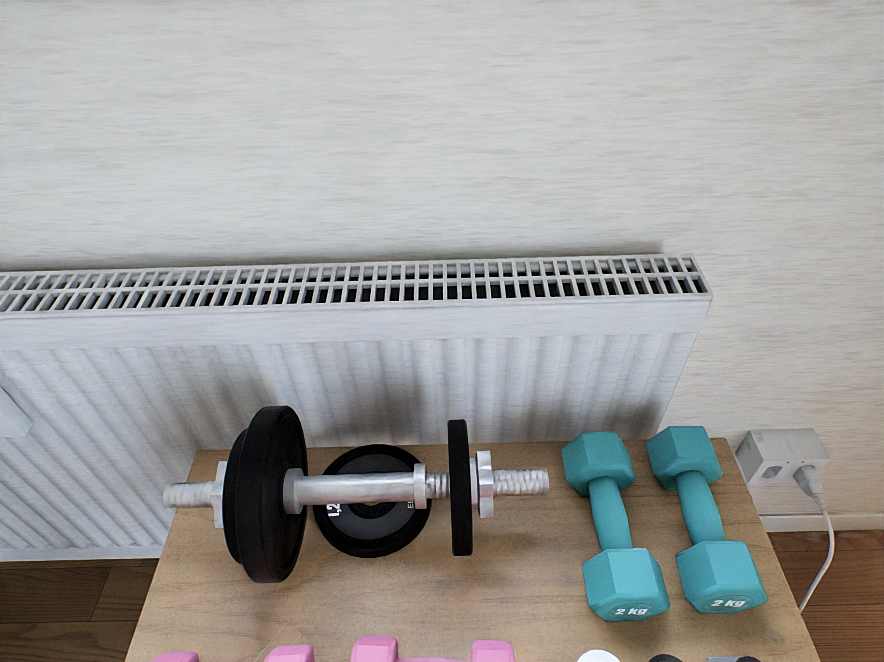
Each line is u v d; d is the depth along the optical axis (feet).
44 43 1.503
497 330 1.833
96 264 2.035
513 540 1.906
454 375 1.997
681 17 1.477
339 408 2.126
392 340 1.863
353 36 1.500
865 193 1.864
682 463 1.880
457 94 1.614
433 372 1.995
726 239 1.991
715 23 1.489
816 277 2.122
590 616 1.734
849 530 3.579
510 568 1.841
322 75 1.571
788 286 2.152
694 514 1.806
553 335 1.854
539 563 1.850
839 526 3.535
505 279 1.836
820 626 3.198
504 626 1.720
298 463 1.934
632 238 1.982
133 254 2.005
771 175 1.812
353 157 1.749
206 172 1.779
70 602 3.391
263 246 1.987
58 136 1.688
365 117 1.659
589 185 1.830
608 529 1.771
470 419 2.215
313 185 1.817
